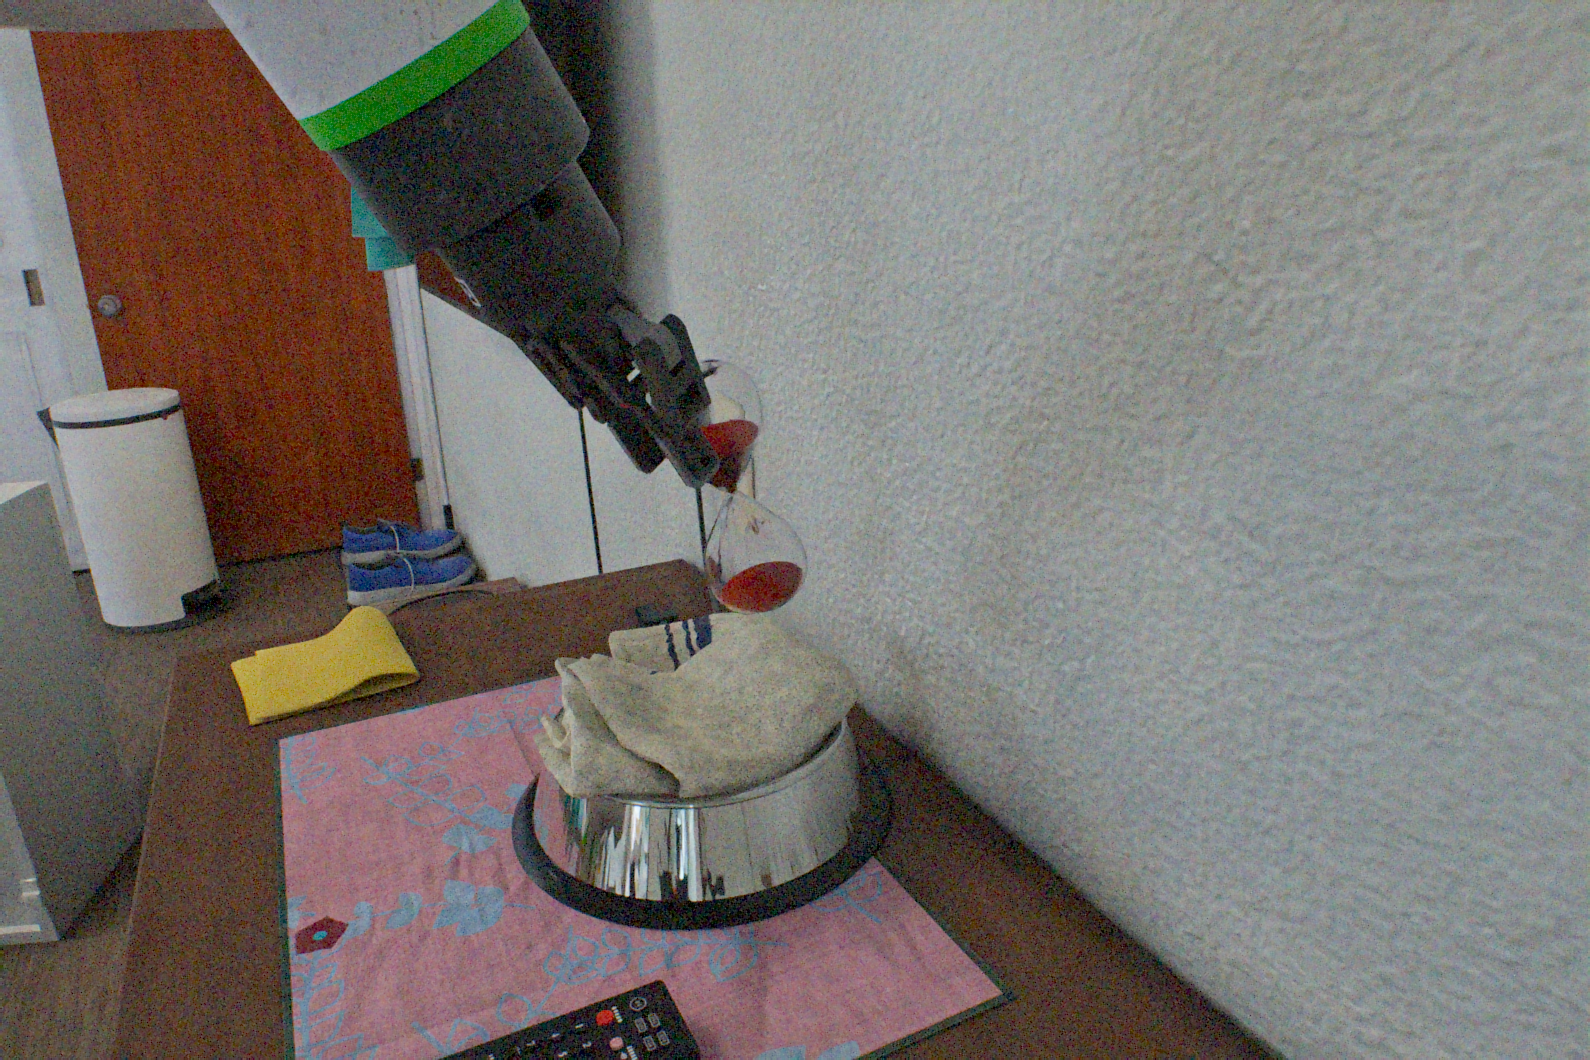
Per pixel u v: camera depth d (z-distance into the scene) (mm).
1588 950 321
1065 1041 461
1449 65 315
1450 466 338
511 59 396
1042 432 528
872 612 729
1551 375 305
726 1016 481
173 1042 471
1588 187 286
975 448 583
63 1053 1523
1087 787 543
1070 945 519
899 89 589
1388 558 365
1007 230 525
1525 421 314
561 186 435
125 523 2952
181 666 860
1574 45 282
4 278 3229
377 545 2589
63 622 1864
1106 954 512
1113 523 492
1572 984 327
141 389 3085
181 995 500
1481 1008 358
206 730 754
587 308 457
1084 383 493
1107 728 521
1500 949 348
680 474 530
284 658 854
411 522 3799
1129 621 493
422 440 3766
